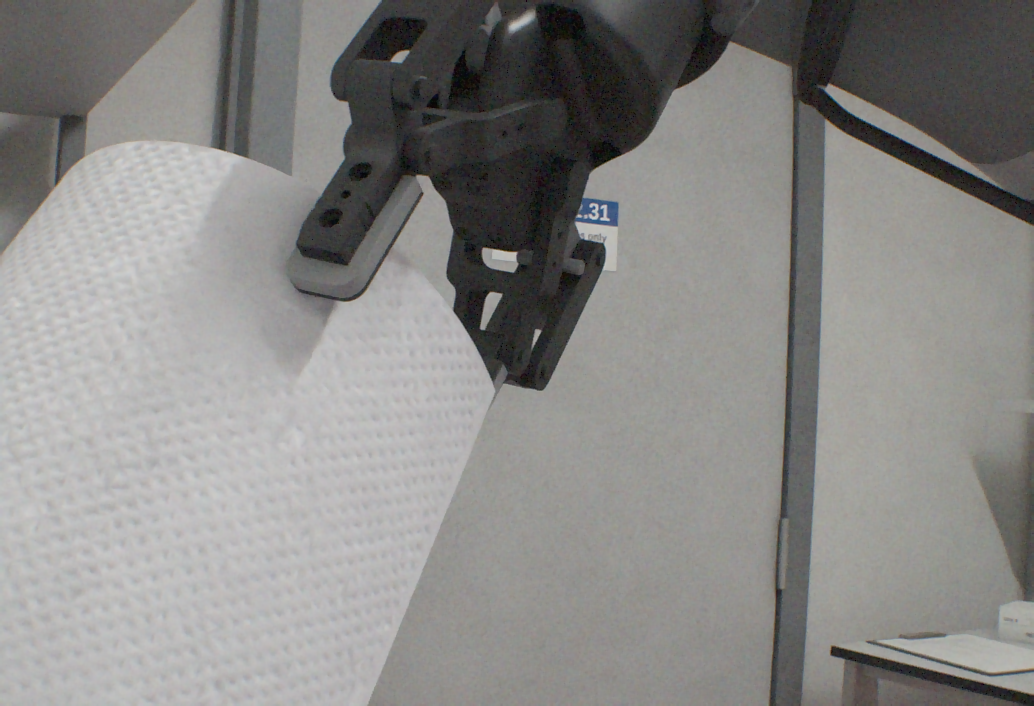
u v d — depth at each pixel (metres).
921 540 2.414
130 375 0.304
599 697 2.057
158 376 0.306
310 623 0.310
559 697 2.022
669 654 2.119
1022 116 0.506
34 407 0.295
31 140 1.659
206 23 1.769
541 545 2.005
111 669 0.269
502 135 0.363
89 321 0.312
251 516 0.303
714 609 2.161
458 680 1.940
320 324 0.334
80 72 1.374
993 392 2.506
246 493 0.304
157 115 1.740
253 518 0.304
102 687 0.266
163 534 0.288
